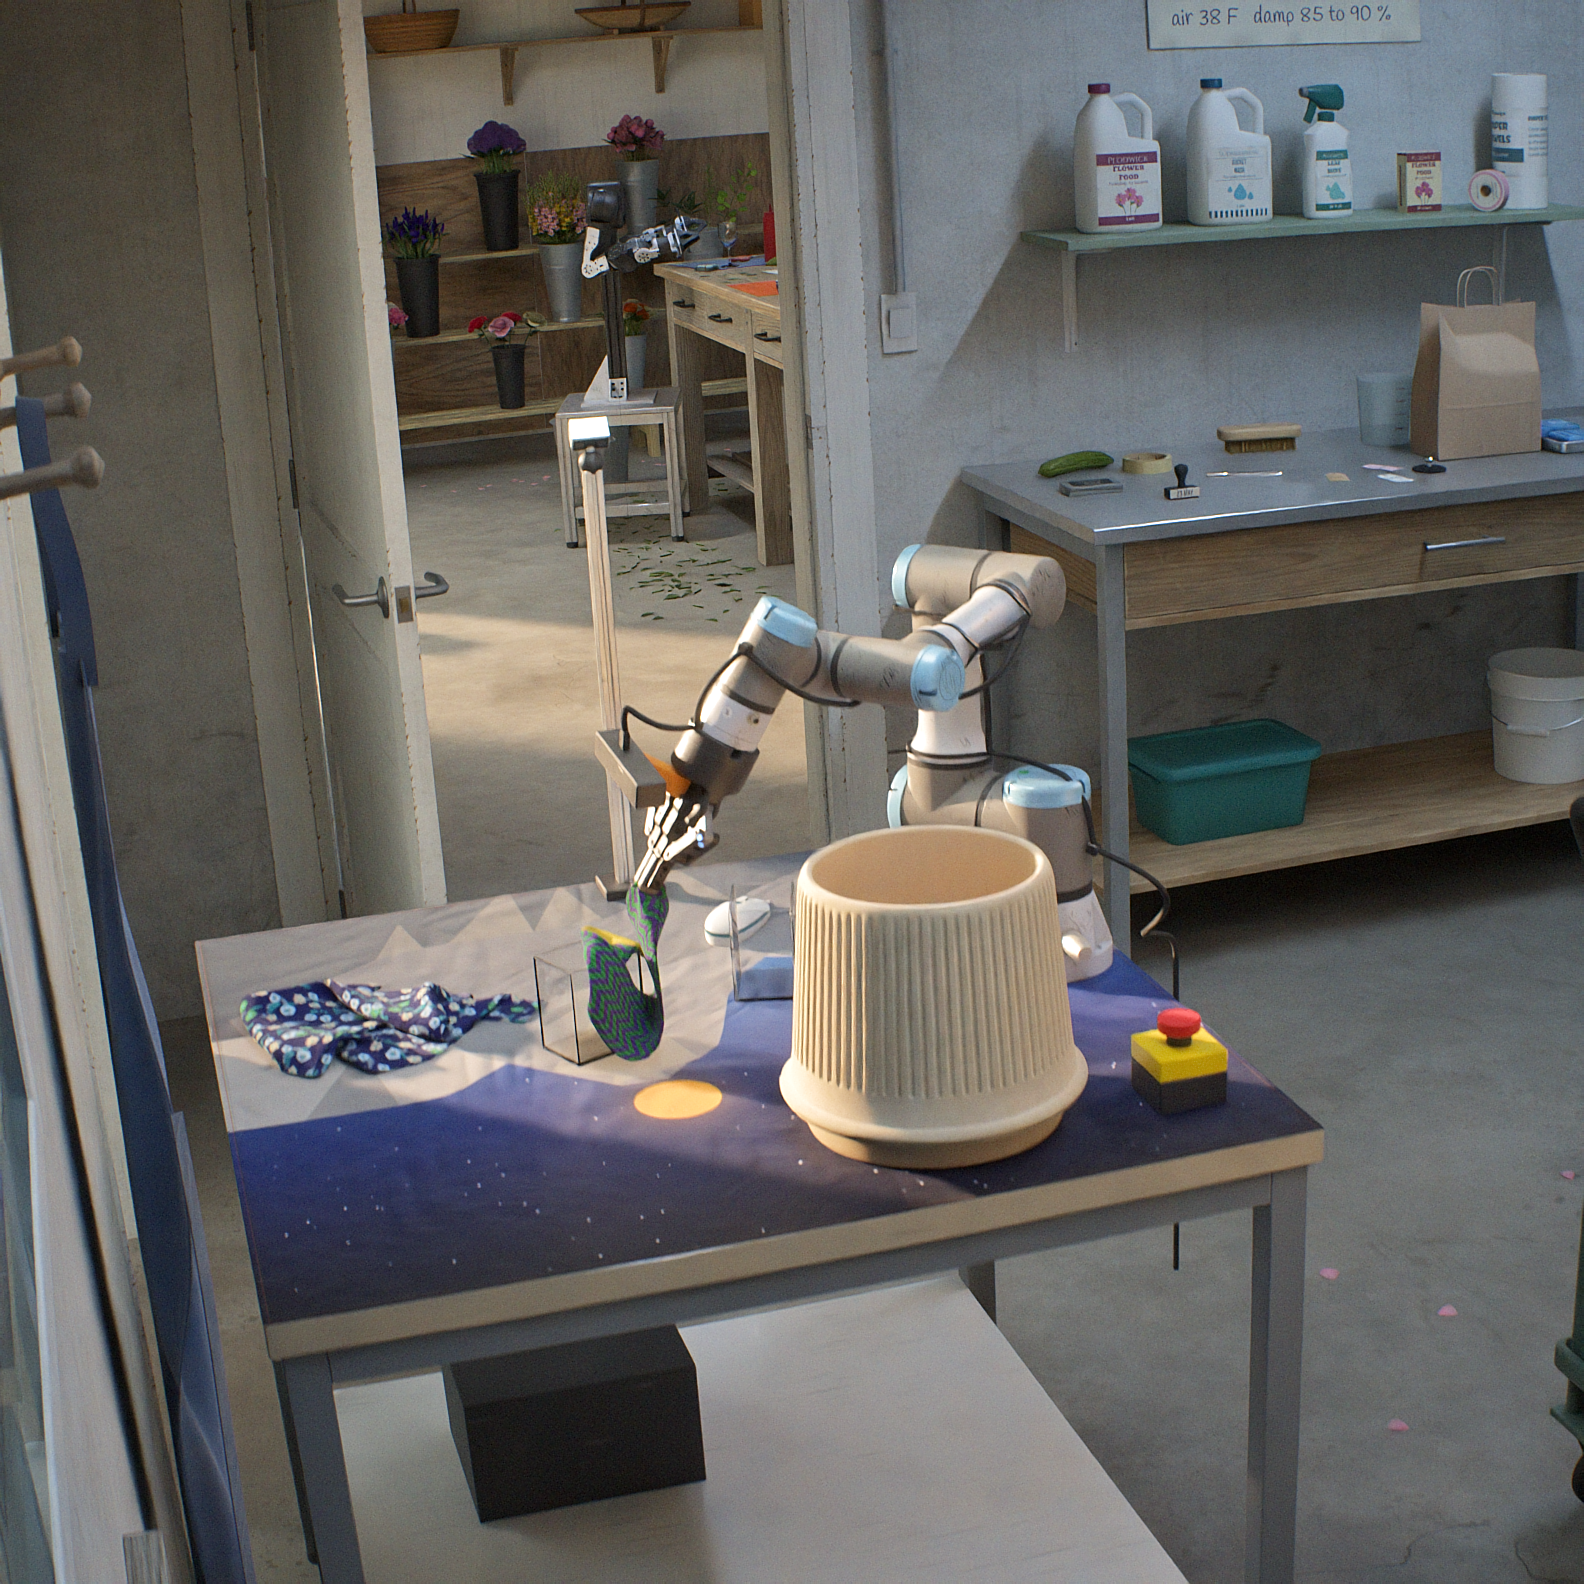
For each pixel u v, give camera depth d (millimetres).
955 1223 2148
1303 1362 3409
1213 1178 2213
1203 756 4859
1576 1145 3972
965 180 4796
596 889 2930
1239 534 4483
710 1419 2944
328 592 4445
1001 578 2504
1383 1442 3203
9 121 4222
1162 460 4805
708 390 10193
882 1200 2153
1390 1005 4558
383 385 3573
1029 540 4859
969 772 2615
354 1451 2903
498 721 6645
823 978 2192
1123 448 5064
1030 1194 2161
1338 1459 3173
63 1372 1207
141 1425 2197
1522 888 5079
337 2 3391
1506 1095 4167
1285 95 4944
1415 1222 3769
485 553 8637
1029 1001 2181
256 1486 3239
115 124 4282
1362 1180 3913
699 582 8034
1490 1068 4272
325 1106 2391
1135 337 5000
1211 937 4927
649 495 9439
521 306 10726
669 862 2429
